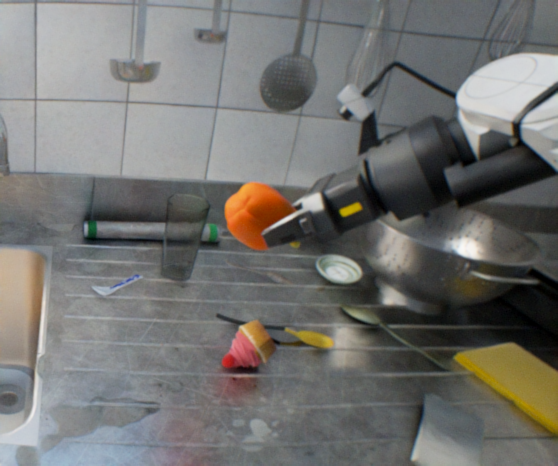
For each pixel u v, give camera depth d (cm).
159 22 84.2
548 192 30.3
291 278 84.5
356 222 40.7
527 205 88.4
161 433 54.1
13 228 105.8
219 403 57.8
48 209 106.3
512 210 89.2
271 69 76.3
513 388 52.7
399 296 75.0
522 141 28.9
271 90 78.5
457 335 65.7
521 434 46.6
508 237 68.4
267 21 80.7
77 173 103.0
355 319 71.9
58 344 69.8
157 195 101.2
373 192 39.4
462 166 31.8
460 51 76.2
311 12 78.2
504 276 58.0
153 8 83.0
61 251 95.7
